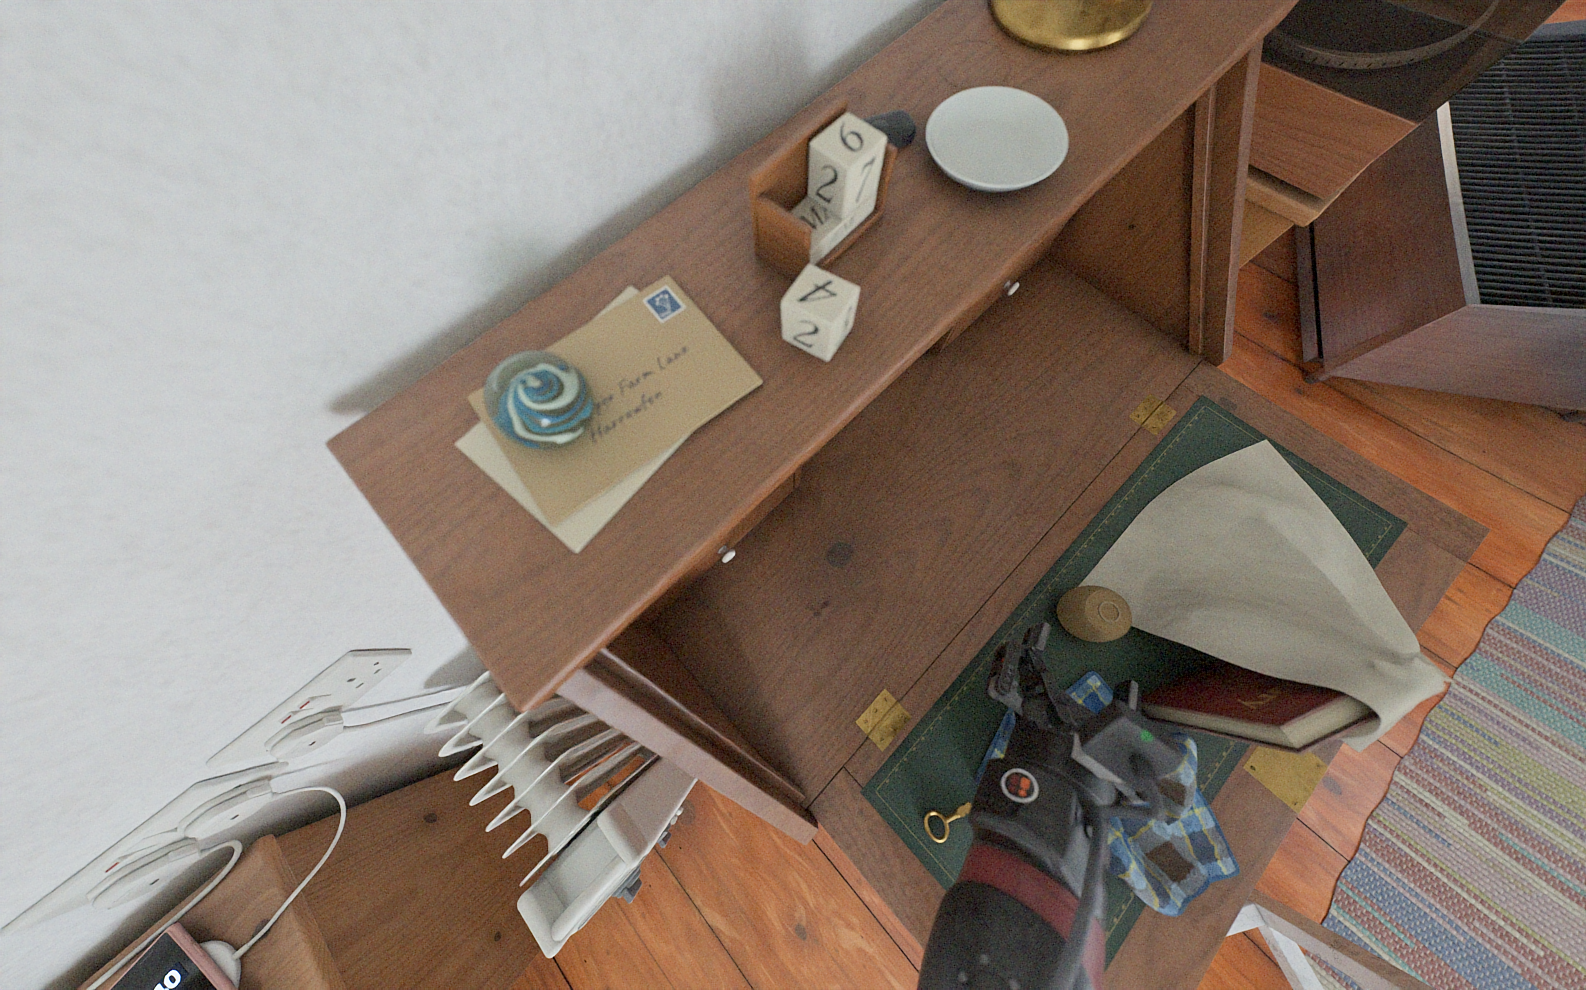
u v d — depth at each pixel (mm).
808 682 513
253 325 267
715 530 283
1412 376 1331
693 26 321
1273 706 386
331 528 391
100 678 353
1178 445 592
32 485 257
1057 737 376
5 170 194
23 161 194
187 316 248
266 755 543
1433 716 1171
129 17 188
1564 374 1245
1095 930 297
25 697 330
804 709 504
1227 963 1032
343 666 511
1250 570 498
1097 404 613
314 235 258
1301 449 588
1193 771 441
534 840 963
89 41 187
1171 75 397
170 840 520
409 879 714
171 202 221
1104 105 389
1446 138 1289
